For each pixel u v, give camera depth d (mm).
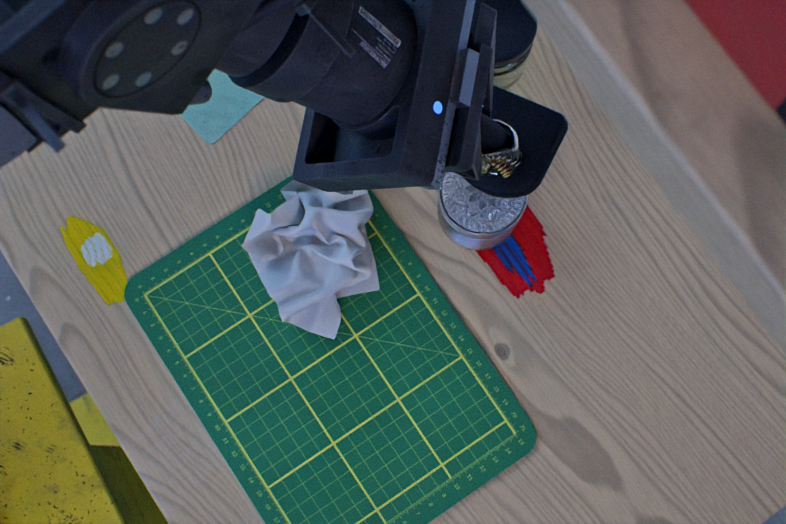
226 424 630
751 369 643
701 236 224
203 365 637
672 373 642
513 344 644
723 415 637
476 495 626
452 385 636
